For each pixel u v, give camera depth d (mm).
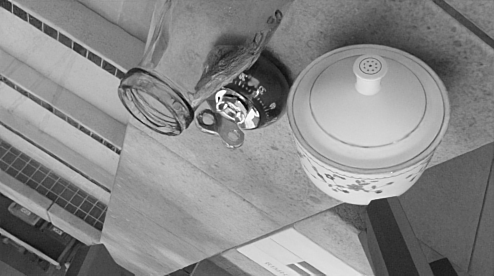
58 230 4234
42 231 4316
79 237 1967
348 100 261
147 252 1432
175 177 722
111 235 1499
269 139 479
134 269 1952
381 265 107
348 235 581
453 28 269
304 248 703
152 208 952
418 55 296
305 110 281
